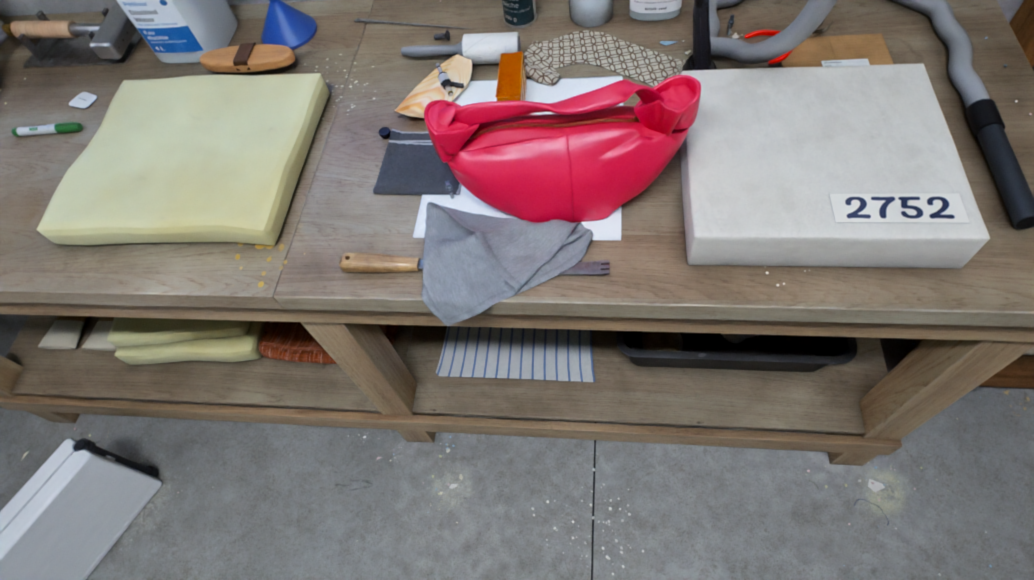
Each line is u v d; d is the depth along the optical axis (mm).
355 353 1156
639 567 1435
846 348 1286
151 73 1214
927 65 999
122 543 1595
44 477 1405
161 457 1709
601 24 1140
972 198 774
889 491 1463
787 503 1473
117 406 1558
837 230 770
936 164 807
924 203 777
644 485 1531
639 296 831
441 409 1441
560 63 1095
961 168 800
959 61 953
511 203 876
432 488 1583
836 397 1355
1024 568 1352
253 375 1543
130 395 1550
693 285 831
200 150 1021
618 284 845
